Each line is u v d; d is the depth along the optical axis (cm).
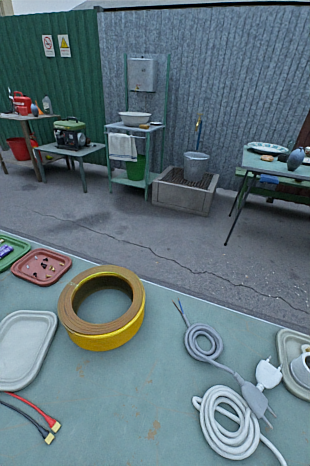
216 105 220.6
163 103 222.6
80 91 264.8
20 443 25.3
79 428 26.9
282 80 189.3
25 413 27.6
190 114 233.1
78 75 254.6
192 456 25.3
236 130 226.6
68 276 48.2
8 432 26.1
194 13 187.5
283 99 197.6
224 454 24.6
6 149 381.0
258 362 34.7
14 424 26.8
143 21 202.7
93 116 277.2
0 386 29.1
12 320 37.5
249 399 27.9
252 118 215.1
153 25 201.6
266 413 29.1
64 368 32.5
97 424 27.3
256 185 249.1
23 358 33.1
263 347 36.9
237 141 230.6
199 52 200.3
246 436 26.2
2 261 50.6
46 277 47.3
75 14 221.8
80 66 248.7
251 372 33.4
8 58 277.7
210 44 193.9
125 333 34.3
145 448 25.7
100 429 26.9
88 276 41.6
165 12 193.1
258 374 32.0
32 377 30.3
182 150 259.0
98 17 214.2
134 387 30.9
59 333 37.1
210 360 32.7
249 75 197.2
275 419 28.6
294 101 195.5
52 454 24.8
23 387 29.7
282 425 28.1
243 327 39.9
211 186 213.5
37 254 53.0
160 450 25.6
